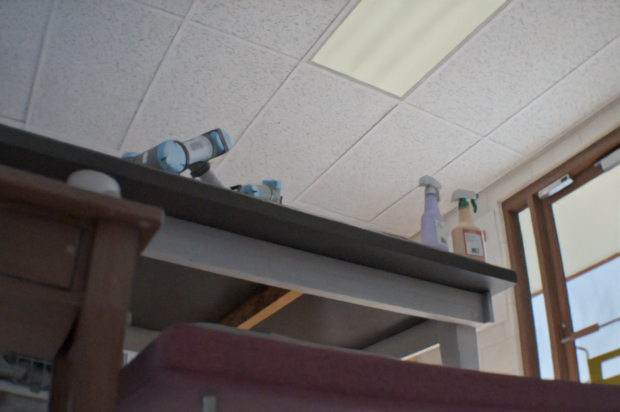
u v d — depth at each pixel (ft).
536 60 9.337
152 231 2.394
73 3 8.297
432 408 2.654
